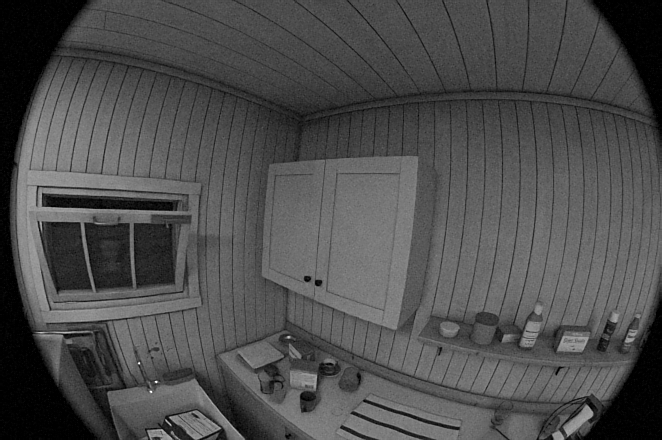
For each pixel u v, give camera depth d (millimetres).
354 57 845
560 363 461
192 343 1047
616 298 444
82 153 522
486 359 855
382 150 1254
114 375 578
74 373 287
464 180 991
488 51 598
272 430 888
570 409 429
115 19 310
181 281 988
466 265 975
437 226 1070
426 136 1102
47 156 349
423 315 1087
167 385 764
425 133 1105
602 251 541
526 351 611
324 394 1010
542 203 760
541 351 577
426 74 890
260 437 993
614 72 265
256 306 1457
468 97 945
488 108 898
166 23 476
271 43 748
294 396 964
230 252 1279
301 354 1171
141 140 776
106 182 645
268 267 1321
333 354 1402
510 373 758
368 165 940
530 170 793
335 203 1045
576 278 626
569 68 444
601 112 499
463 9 437
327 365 1233
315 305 1524
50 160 369
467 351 721
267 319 1541
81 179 529
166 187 912
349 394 1024
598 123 524
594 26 177
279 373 1144
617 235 483
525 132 795
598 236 562
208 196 1134
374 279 920
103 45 407
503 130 863
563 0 186
